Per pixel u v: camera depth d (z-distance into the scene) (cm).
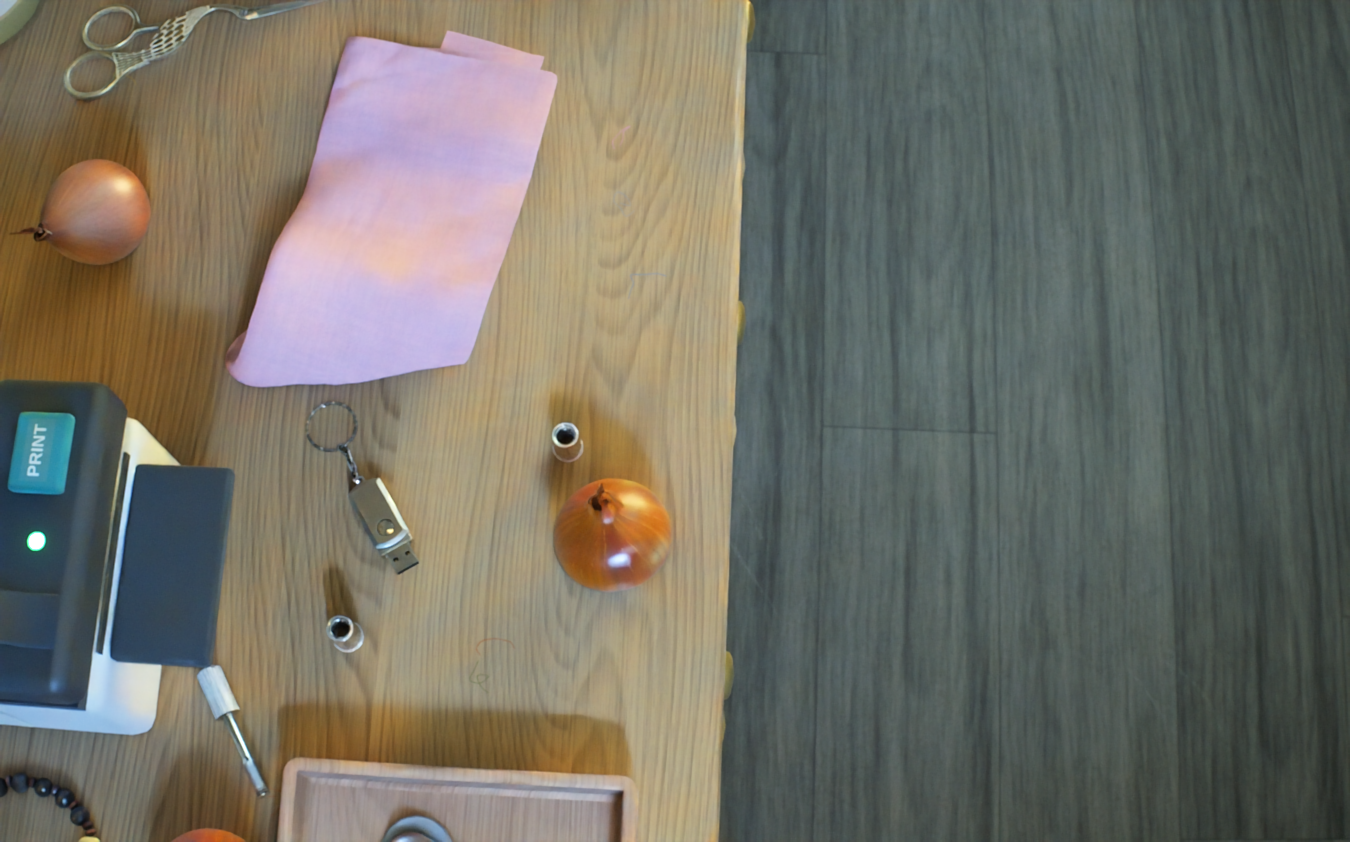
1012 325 167.5
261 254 66.5
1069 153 173.8
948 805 152.3
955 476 162.5
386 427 64.1
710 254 66.3
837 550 160.2
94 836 59.1
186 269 66.3
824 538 160.6
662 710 60.5
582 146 67.9
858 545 160.3
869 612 158.2
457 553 62.5
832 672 156.4
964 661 156.6
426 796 59.1
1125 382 165.5
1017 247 170.3
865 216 171.5
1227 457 162.9
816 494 162.0
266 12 69.9
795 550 160.2
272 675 61.0
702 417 64.1
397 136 67.5
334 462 63.6
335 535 62.7
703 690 60.8
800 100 175.9
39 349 65.3
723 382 64.6
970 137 174.4
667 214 66.9
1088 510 161.3
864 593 158.8
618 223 66.8
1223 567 159.3
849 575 159.4
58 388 53.5
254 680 60.9
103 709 54.6
